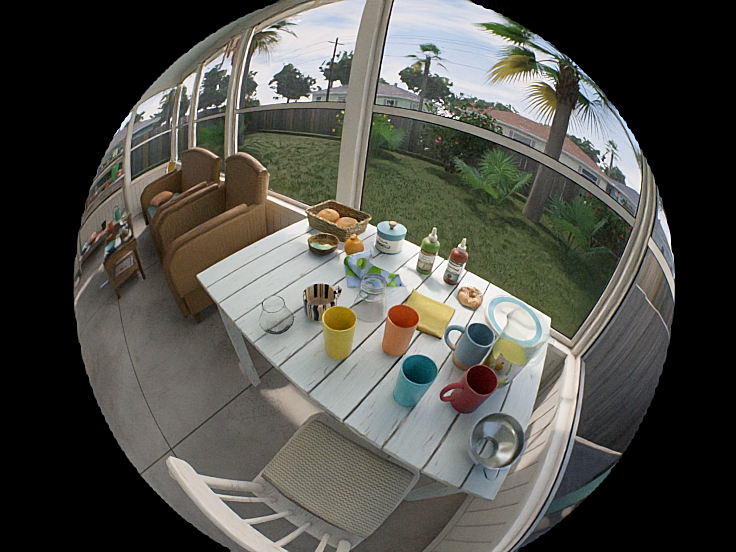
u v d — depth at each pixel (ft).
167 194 6.486
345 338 1.844
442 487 1.737
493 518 1.613
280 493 1.718
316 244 3.147
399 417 1.701
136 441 2.085
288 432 3.540
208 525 1.484
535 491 1.356
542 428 2.389
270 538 1.856
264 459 3.060
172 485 1.847
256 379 3.998
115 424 1.893
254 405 3.774
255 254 2.929
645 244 1.401
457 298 2.772
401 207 10.716
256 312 2.265
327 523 1.539
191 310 4.442
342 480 1.823
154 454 2.170
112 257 3.920
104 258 3.859
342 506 1.581
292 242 3.201
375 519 1.535
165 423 2.848
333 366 1.973
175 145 8.744
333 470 1.897
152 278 5.533
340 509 1.554
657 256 1.063
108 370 2.851
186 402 3.378
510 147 2.316
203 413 3.348
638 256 1.592
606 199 1.778
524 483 1.749
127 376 3.115
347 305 2.497
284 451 2.028
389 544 2.124
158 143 19.275
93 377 2.198
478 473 1.342
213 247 4.223
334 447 2.087
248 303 2.331
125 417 2.328
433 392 1.886
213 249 4.244
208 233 3.995
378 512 1.597
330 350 1.953
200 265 4.149
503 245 9.585
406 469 1.968
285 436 3.472
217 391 3.773
